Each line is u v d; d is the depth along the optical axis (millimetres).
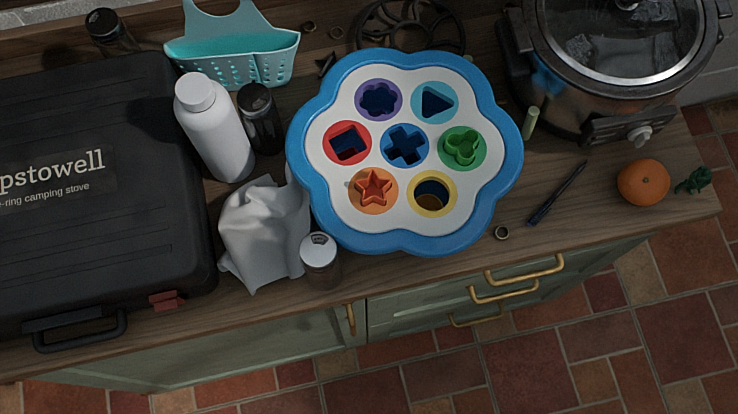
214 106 756
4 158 817
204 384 1715
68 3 944
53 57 998
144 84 851
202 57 882
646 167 893
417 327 1614
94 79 853
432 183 929
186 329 870
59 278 770
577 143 910
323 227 799
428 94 925
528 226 917
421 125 844
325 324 1241
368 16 1003
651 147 956
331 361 1735
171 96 848
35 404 1697
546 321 1771
